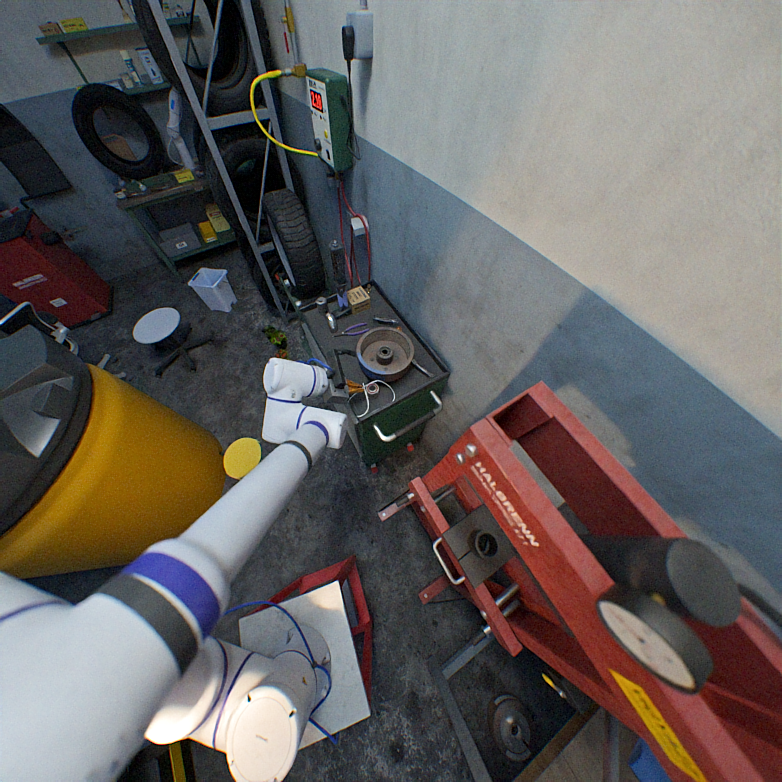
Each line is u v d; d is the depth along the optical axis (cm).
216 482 161.5
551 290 51.8
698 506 42.4
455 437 125.9
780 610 36.2
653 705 25.1
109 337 239.2
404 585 142.1
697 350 34.9
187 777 103.1
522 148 44.4
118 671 15.2
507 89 42.0
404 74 59.3
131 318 252.2
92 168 214.7
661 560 24.6
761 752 25.6
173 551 22.9
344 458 179.4
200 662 43.2
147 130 189.3
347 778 104.2
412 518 159.9
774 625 37.6
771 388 29.5
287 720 44.8
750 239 26.5
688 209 30.0
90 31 154.3
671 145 28.8
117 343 235.0
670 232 32.4
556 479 44.1
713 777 21.1
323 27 77.4
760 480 33.6
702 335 33.7
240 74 117.1
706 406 36.4
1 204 199.3
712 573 23.3
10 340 82.2
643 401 44.4
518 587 78.0
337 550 151.2
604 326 45.4
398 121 68.4
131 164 208.9
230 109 117.1
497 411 39.3
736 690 28.1
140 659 16.4
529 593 74.2
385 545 152.5
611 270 40.7
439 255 79.0
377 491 168.2
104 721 13.6
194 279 230.3
